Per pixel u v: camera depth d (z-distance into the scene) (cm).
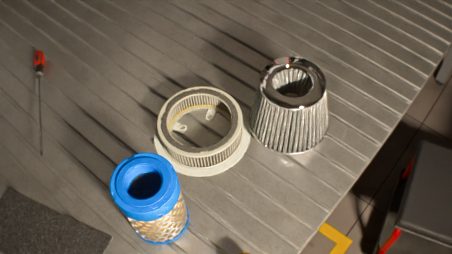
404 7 108.5
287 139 82.4
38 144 92.0
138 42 105.6
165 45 104.5
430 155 130.7
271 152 88.1
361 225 160.2
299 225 79.9
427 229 118.7
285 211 82.7
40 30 110.7
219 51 102.5
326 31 104.3
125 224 81.7
